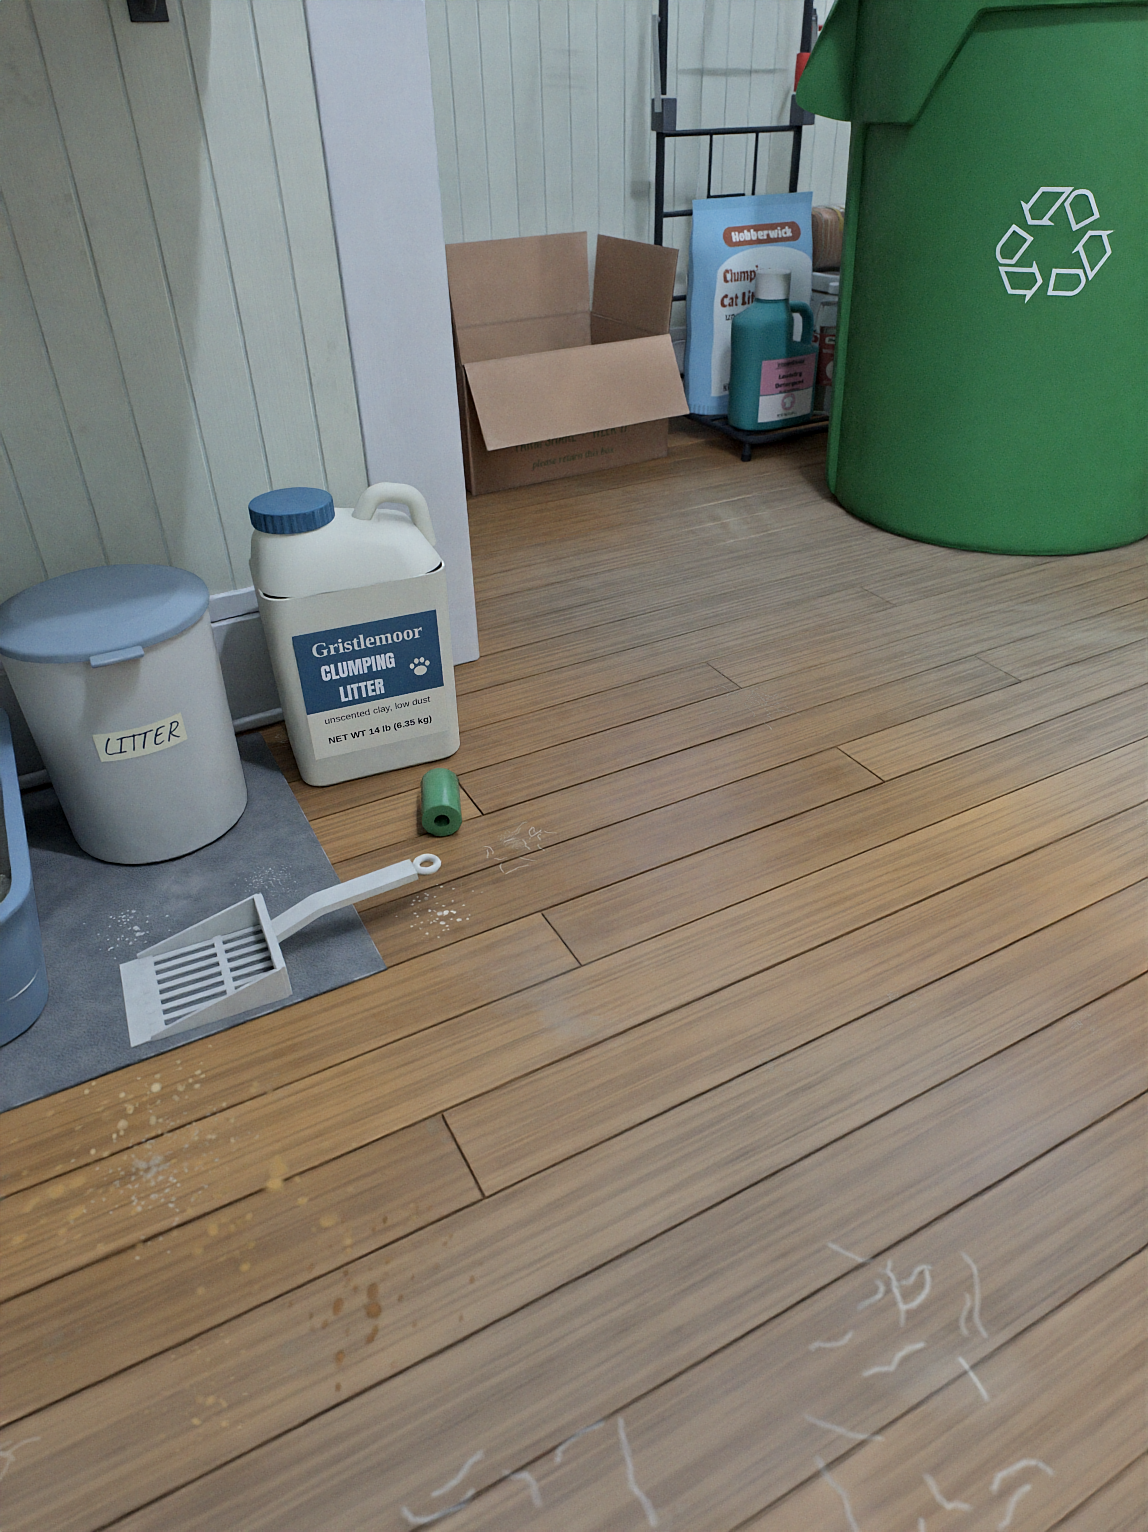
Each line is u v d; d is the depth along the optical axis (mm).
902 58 1380
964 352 1494
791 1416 594
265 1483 570
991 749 1173
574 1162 738
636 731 1222
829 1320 639
